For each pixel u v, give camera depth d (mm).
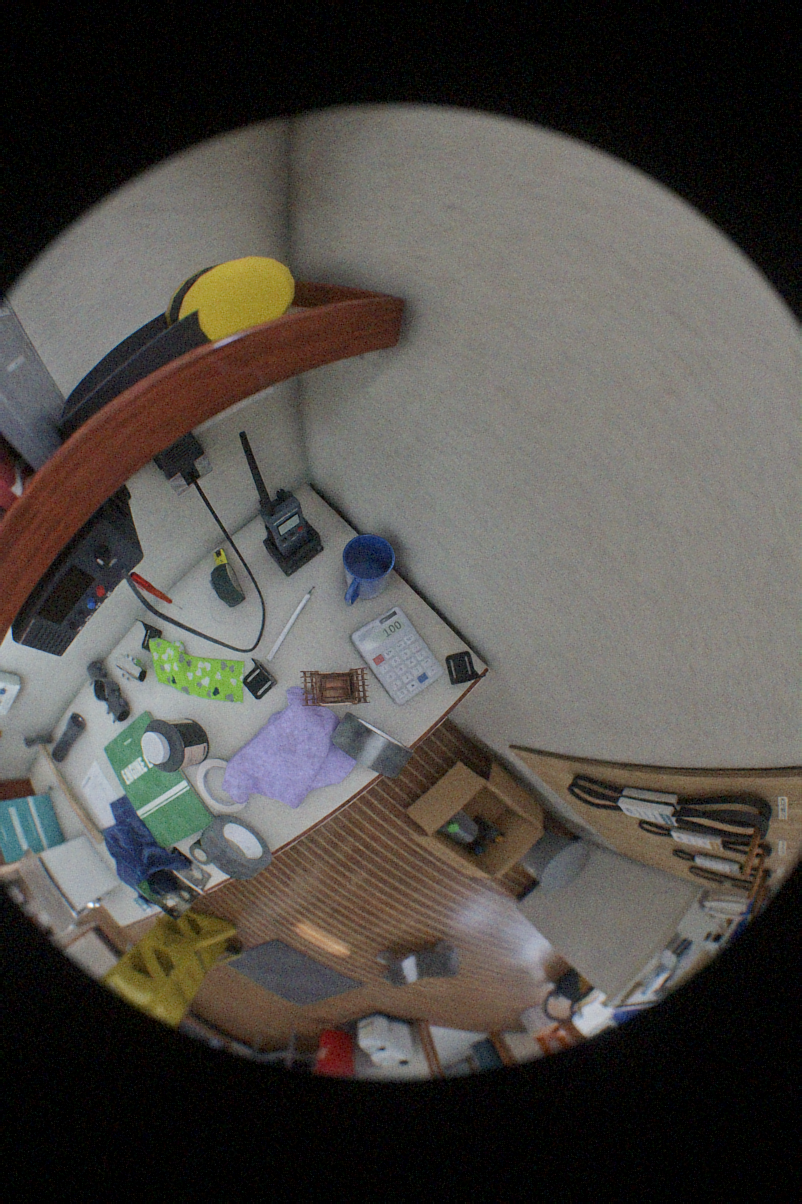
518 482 235
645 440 117
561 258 63
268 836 354
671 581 155
